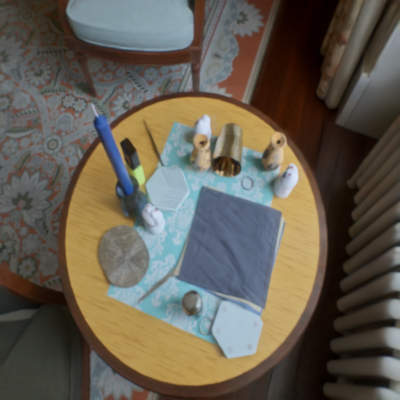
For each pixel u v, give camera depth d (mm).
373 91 1348
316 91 1604
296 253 746
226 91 1626
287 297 714
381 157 1152
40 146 1521
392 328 803
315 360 1225
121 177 637
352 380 1068
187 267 725
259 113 870
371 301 1025
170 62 1326
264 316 700
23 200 1431
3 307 879
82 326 689
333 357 1229
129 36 1226
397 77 1259
